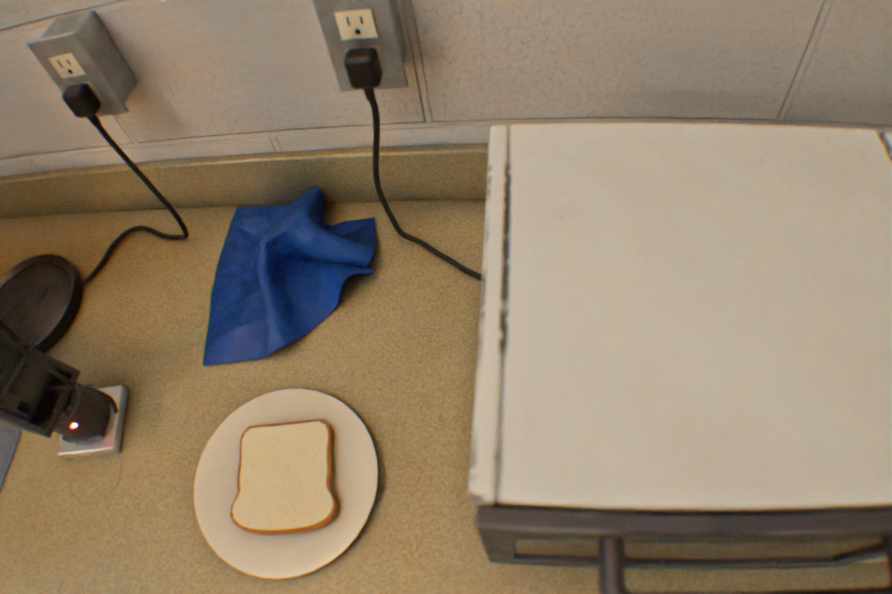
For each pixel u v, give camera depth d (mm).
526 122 632
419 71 586
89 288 750
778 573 447
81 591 524
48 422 544
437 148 664
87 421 579
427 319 644
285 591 505
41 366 534
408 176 703
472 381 596
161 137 705
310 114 653
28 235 835
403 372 613
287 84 616
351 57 492
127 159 636
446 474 546
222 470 569
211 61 594
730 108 575
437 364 612
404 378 609
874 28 460
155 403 635
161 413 627
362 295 675
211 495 554
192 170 729
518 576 486
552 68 564
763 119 580
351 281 689
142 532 553
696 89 561
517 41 541
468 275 669
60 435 629
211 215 788
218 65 599
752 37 497
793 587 438
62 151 741
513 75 578
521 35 535
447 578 493
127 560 538
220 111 659
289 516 520
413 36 549
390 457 564
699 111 585
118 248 783
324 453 550
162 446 604
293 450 556
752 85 545
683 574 463
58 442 624
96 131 702
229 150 718
